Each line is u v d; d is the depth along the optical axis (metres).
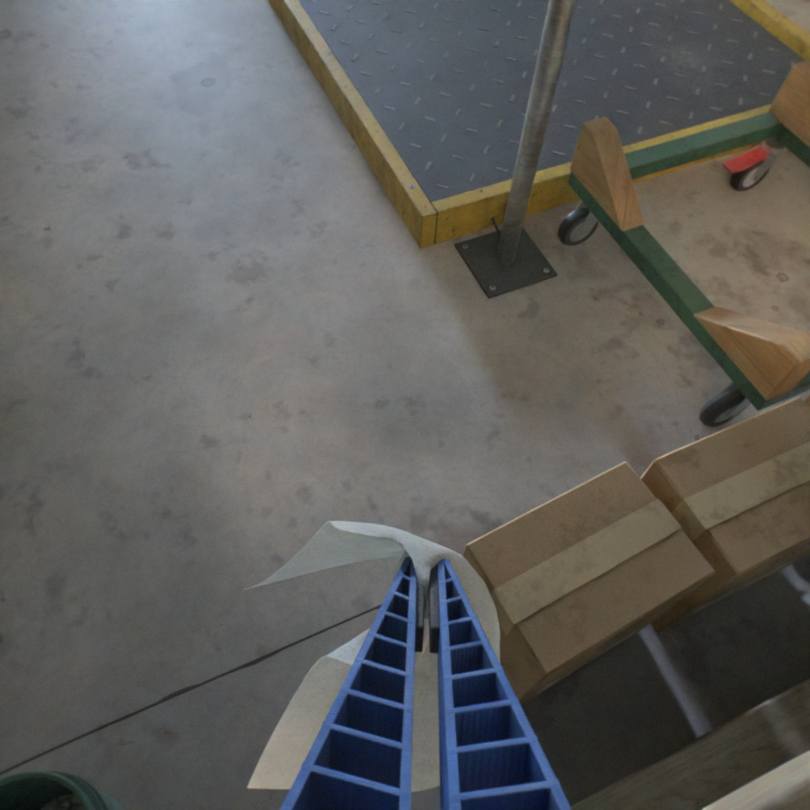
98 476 1.274
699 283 1.579
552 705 1.085
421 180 1.632
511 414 1.373
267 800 1.005
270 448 1.315
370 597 1.167
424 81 1.843
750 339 1.181
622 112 1.792
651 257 1.376
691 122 1.779
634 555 0.895
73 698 1.071
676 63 1.920
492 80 1.852
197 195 1.688
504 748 0.111
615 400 1.399
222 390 1.384
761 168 1.681
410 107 1.780
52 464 1.284
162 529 1.222
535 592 0.864
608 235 1.655
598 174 1.422
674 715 1.083
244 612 1.148
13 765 1.022
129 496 1.254
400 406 1.376
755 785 0.259
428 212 1.538
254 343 1.450
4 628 1.124
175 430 1.331
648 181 1.764
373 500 1.263
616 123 1.768
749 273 1.600
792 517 0.932
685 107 1.813
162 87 1.916
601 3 2.077
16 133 1.790
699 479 0.958
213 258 1.577
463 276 1.572
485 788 0.112
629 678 1.110
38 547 1.198
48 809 0.975
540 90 1.216
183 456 1.301
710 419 1.318
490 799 0.100
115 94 1.892
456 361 1.441
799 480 0.961
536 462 1.316
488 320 1.503
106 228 1.617
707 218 1.696
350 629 1.137
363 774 0.112
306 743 0.241
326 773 0.103
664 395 1.409
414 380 1.411
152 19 2.095
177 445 1.313
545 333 1.488
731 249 1.641
